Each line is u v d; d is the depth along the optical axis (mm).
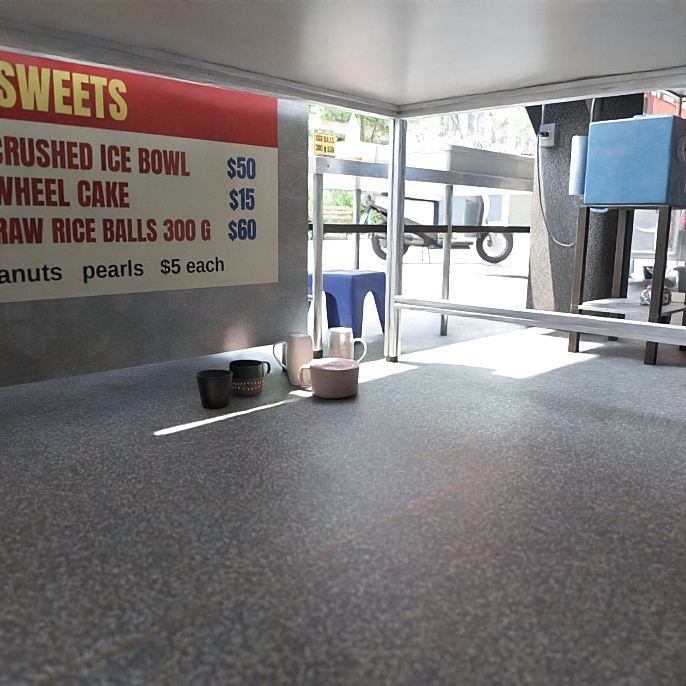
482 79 1533
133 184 1443
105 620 704
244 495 1039
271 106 1680
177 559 837
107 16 1082
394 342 2034
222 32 1175
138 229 1468
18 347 1317
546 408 1553
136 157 1439
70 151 1334
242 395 1640
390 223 1978
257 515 968
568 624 707
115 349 1470
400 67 1429
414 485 1087
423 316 3083
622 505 1013
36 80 1266
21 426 1368
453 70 1449
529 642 676
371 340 2433
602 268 2579
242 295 1703
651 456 1232
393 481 1103
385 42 1231
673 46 1212
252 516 964
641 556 855
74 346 1401
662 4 983
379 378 1838
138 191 1454
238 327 1709
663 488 1080
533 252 2759
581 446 1286
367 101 1789
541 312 1668
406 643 673
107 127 1382
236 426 1390
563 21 1082
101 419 1425
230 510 984
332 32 1170
